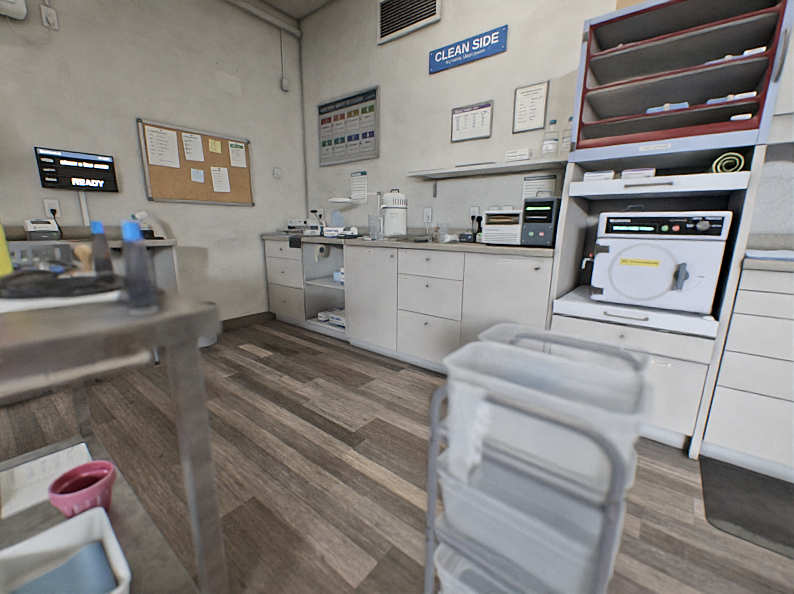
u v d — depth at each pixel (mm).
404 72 2847
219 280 3255
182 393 535
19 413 1882
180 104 2807
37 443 1629
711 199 1812
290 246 3205
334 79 3337
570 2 2068
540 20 2180
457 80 2579
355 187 3396
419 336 2419
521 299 1924
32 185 2230
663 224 1495
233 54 3068
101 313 502
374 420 1843
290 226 3675
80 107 2353
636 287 1596
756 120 1315
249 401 2029
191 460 561
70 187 2319
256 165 3377
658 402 1609
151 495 1324
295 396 2092
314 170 3730
